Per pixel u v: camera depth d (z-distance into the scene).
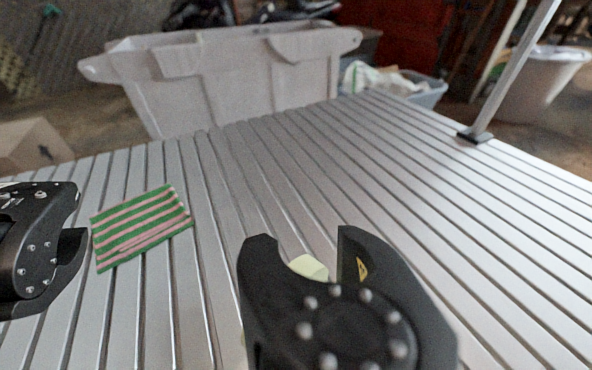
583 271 0.322
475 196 0.434
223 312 0.299
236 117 1.286
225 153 0.576
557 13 2.915
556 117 2.166
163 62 0.996
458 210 0.411
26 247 0.151
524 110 2.012
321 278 0.255
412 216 0.405
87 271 0.361
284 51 1.123
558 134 1.947
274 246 0.135
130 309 0.307
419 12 2.593
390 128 0.637
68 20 2.887
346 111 0.727
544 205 0.412
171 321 0.294
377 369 0.065
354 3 3.446
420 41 2.688
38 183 0.206
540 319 0.280
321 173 0.503
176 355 0.273
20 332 0.291
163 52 0.974
